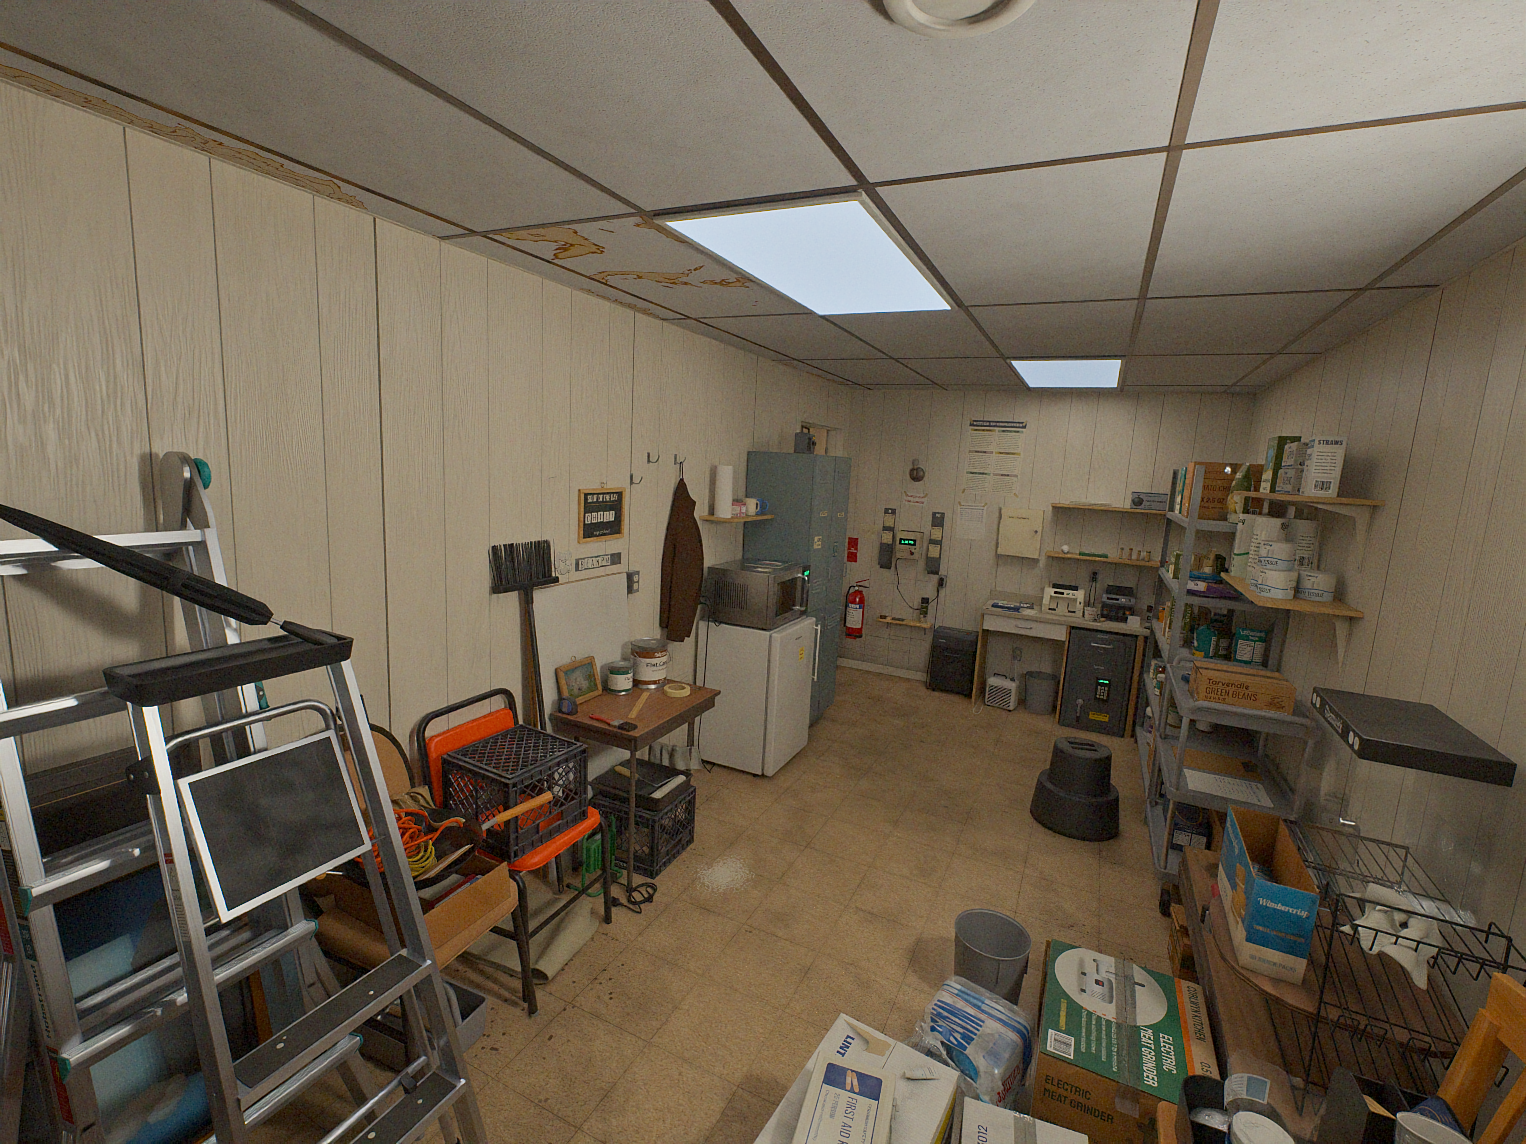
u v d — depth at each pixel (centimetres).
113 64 120.9
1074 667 477.4
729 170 150.5
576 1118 179.8
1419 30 93.0
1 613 137.5
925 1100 153.8
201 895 166.2
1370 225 160.6
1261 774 295.1
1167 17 93.5
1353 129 119.4
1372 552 231.9
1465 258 179.6
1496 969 142.0
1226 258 189.4
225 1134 124.4
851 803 356.3
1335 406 289.4
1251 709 252.6
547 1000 217.8
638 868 286.2
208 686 131.7
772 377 435.0
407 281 206.8
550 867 276.4
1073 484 505.4
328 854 147.4
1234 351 318.9
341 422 194.0
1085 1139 152.6
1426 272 192.5
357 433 198.5
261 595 180.4
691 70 112.3
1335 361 297.1
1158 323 271.4
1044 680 499.6
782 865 298.0
